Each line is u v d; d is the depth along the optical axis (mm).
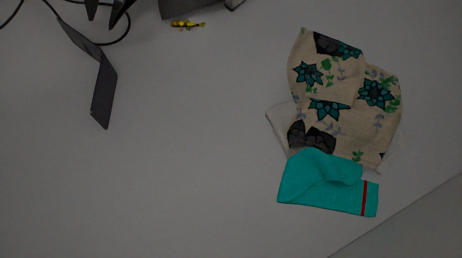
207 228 625
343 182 623
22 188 647
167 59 720
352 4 756
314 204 634
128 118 685
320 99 649
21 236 623
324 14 749
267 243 618
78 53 725
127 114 687
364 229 624
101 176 653
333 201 635
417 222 479
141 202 639
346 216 630
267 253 613
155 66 716
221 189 645
